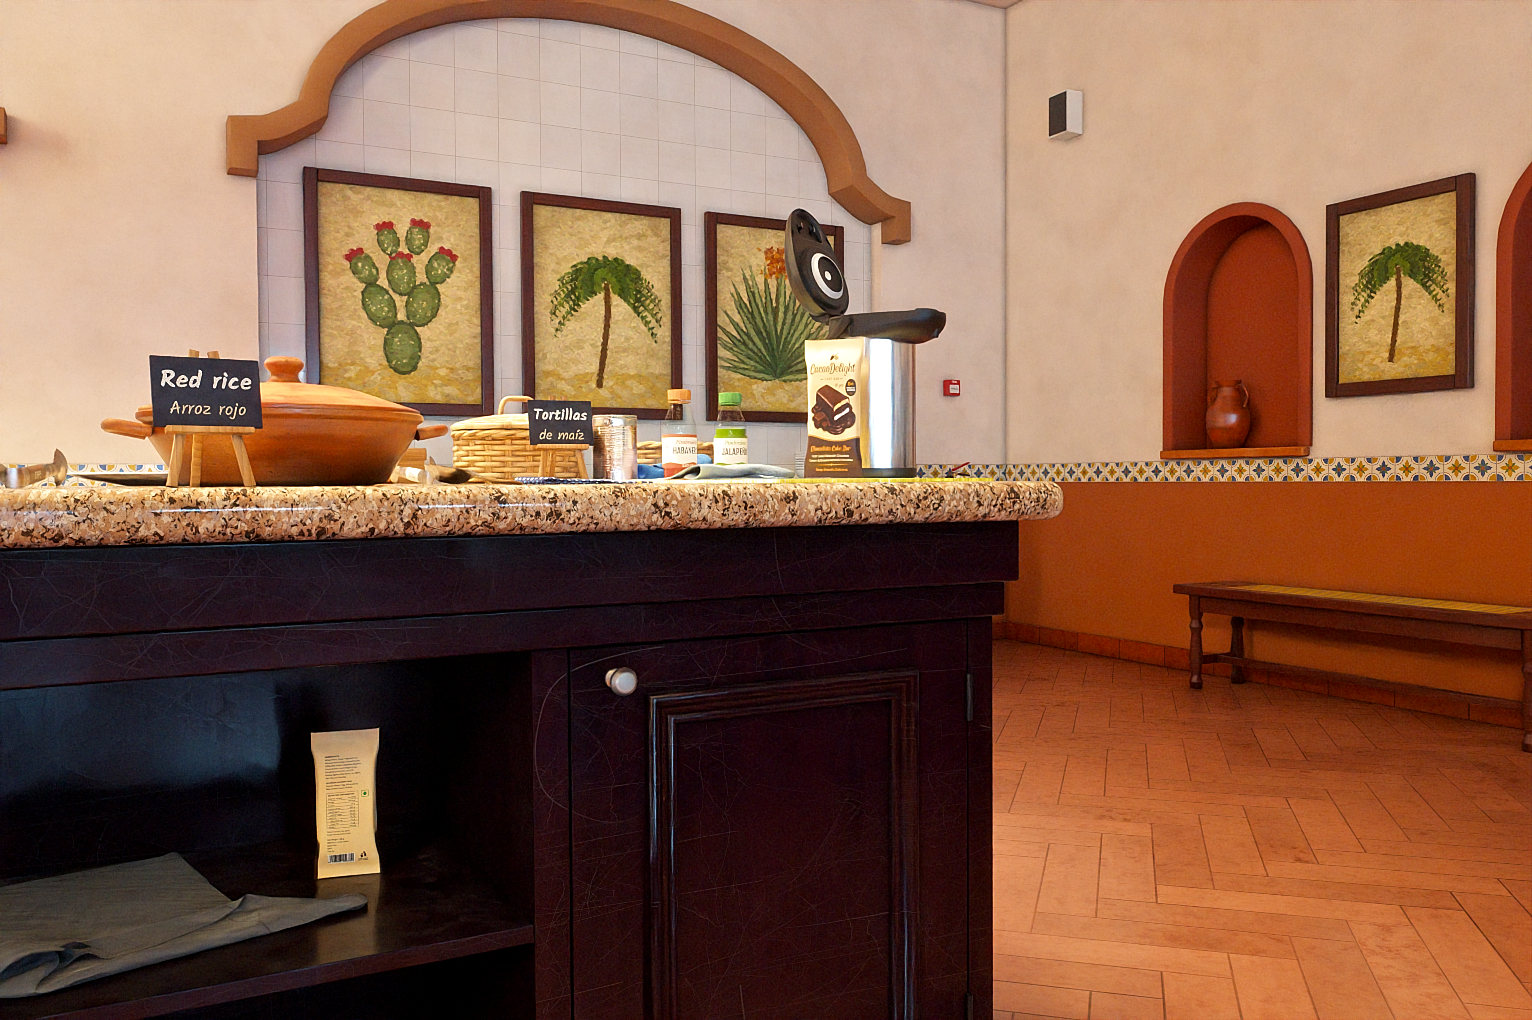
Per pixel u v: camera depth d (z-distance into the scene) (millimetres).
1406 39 4716
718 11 5967
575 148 5732
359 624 1182
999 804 3402
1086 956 2319
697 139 6035
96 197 4702
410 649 1206
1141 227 5947
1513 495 4383
